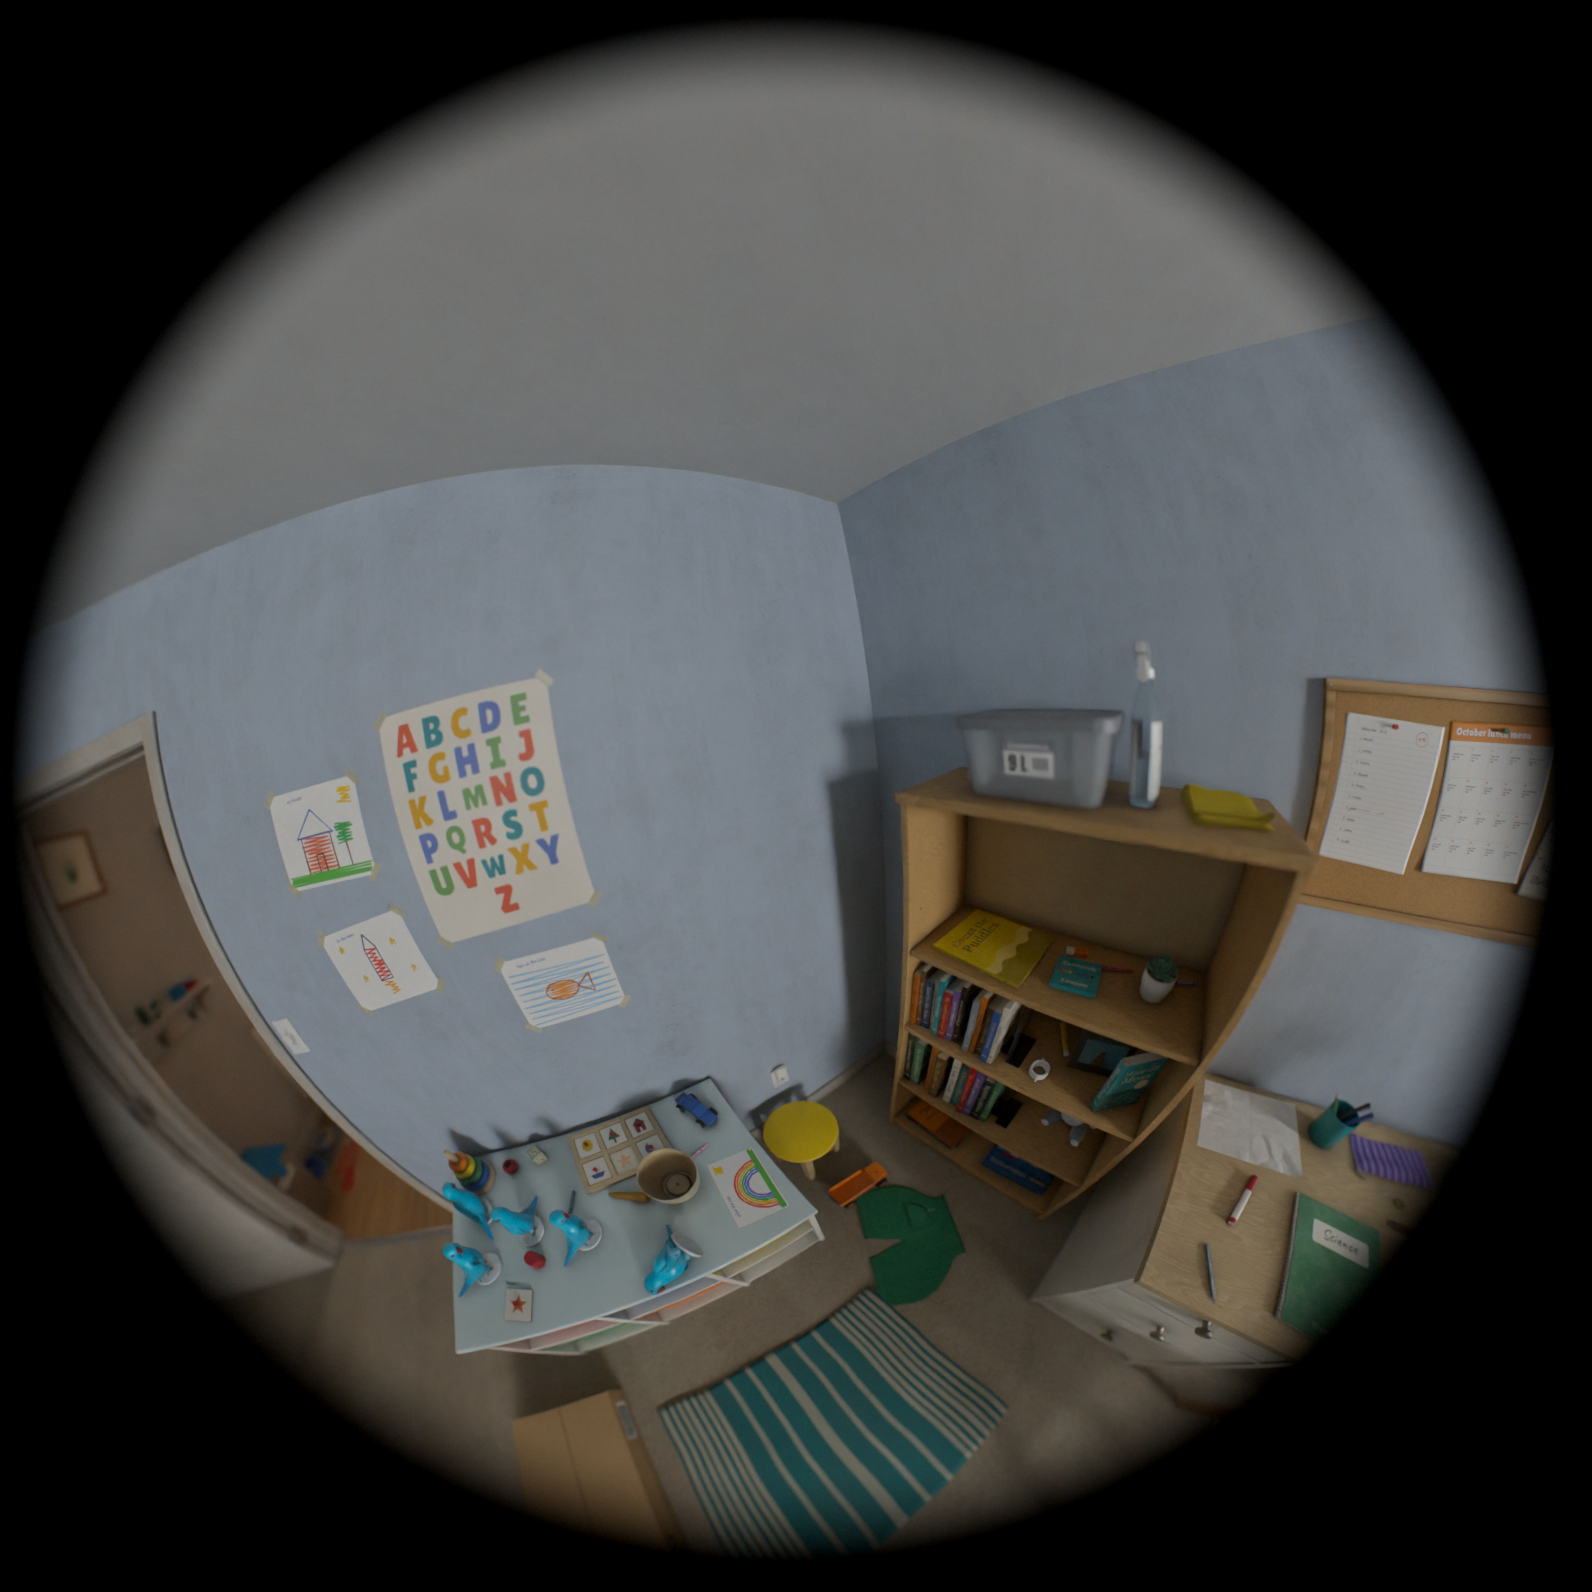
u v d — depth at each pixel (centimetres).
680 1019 89.7
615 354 28.4
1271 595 19.4
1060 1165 46.6
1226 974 28.0
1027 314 17.1
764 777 98.1
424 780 50.8
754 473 79.9
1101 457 36.4
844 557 106.4
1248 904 27.3
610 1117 76.8
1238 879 33.7
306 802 32.0
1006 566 67.9
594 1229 37.3
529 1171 49.2
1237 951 26.7
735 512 83.0
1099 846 63.8
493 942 60.9
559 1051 69.2
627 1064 80.6
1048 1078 57.6
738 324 27.4
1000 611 73.7
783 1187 55.2
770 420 56.8
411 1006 46.3
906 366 37.6
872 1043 147.4
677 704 82.4
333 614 30.9
